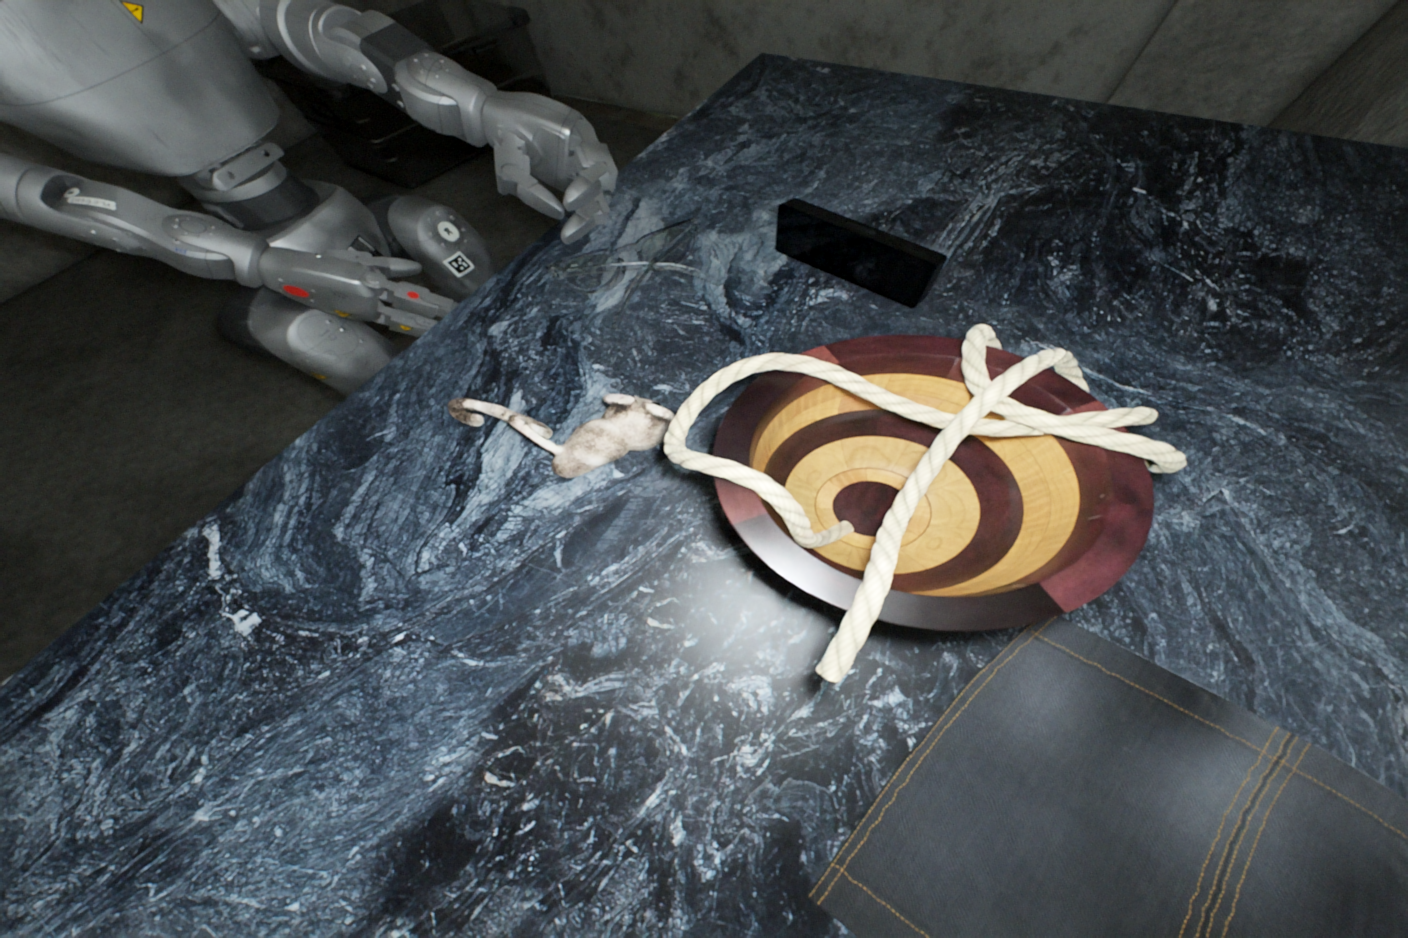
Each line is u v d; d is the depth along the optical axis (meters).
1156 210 0.495
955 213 0.500
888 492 0.301
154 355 1.378
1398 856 0.242
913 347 0.236
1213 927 0.235
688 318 0.438
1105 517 0.194
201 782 0.275
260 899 0.250
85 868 0.258
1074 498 0.219
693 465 0.201
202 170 0.417
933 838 0.254
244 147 0.408
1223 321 0.422
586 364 0.415
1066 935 0.235
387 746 0.282
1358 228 0.475
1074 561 0.185
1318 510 0.338
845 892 0.244
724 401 0.393
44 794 0.274
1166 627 0.303
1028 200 0.507
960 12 1.319
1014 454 0.259
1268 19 1.060
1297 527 0.332
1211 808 0.257
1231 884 0.242
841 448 0.300
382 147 1.579
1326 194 0.501
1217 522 0.335
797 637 0.305
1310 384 0.388
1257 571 0.319
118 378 1.340
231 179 0.421
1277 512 0.338
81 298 1.497
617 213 0.512
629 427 0.332
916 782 0.266
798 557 0.187
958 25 1.346
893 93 0.615
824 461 0.300
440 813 0.266
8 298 1.503
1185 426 0.372
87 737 0.288
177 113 0.362
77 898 0.252
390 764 0.278
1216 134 0.556
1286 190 0.505
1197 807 0.258
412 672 0.301
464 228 0.614
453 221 0.602
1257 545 0.327
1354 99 0.915
